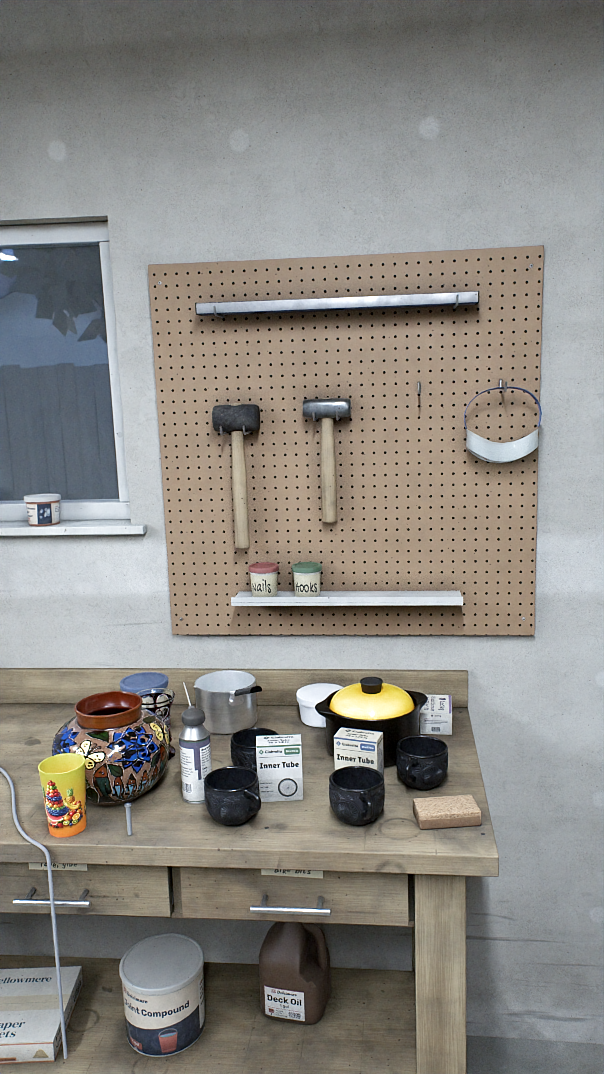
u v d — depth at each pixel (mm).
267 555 2035
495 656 2049
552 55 1784
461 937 1529
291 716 2040
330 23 1816
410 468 1959
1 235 2034
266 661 2113
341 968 2180
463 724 1965
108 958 2248
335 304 1831
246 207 1906
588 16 1764
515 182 1838
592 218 1837
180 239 1934
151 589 2107
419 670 2063
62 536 2104
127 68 1875
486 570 1987
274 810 1609
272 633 2072
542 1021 2227
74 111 1904
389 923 1541
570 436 1930
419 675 2053
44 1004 2025
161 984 1902
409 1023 1995
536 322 1868
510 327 1875
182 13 1842
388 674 2061
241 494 1957
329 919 1552
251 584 1989
